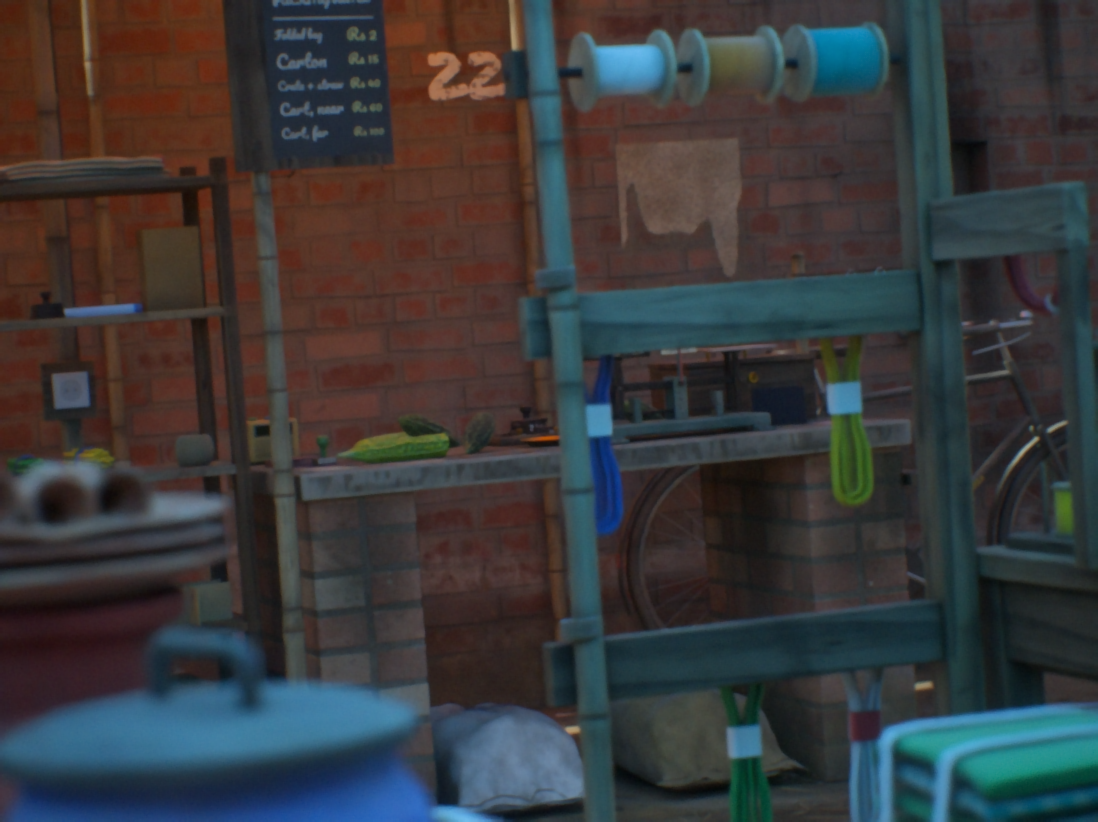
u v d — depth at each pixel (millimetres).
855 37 3683
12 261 7728
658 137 8376
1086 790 2086
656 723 6641
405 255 8112
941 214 3691
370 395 8080
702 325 3630
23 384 7745
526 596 8247
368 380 8077
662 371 7102
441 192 8146
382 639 6287
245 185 7948
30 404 7751
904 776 2206
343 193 8046
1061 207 3405
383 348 8094
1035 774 2070
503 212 8211
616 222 8334
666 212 8383
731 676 3649
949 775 2108
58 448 7779
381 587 6285
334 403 8044
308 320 8014
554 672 3566
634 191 8353
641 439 6654
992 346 8101
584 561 3535
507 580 8227
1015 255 3687
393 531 6295
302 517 6273
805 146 8538
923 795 2212
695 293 3626
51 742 1335
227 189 6410
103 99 7810
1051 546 3665
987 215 3577
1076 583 3530
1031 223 3475
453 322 8165
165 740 1307
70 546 1679
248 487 6434
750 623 3658
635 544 8178
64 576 1674
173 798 1299
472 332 8184
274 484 6180
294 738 1312
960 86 8718
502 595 8222
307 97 6162
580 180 8291
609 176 8322
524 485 8243
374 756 1348
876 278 3714
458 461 6312
